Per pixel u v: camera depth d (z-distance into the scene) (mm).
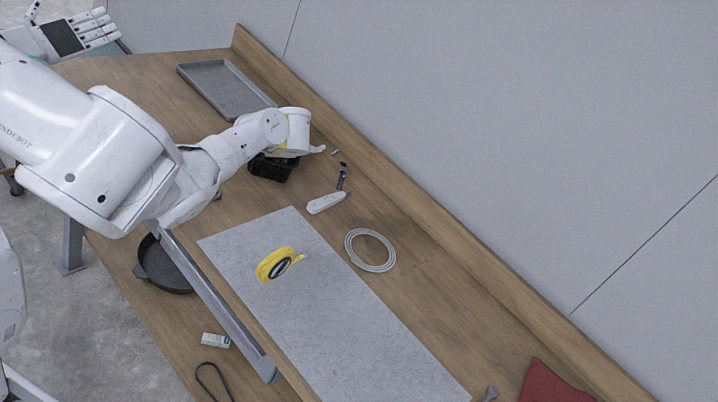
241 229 1244
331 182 1521
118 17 2465
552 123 1209
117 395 1708
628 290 1192
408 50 1423
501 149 1313
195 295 1872
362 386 1047
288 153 1136
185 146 926
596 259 1223
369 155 1582
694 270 1089
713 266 1064
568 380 1279
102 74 1497
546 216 1279
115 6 2456
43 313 1819
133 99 1465
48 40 1029
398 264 1364
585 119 1158
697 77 999
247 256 1188
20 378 1299
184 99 1556
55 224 2107
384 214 1501
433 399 1087
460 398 1115
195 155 913
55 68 1438
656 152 1080
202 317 1816
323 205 1398
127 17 2407
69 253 1911
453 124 1388
